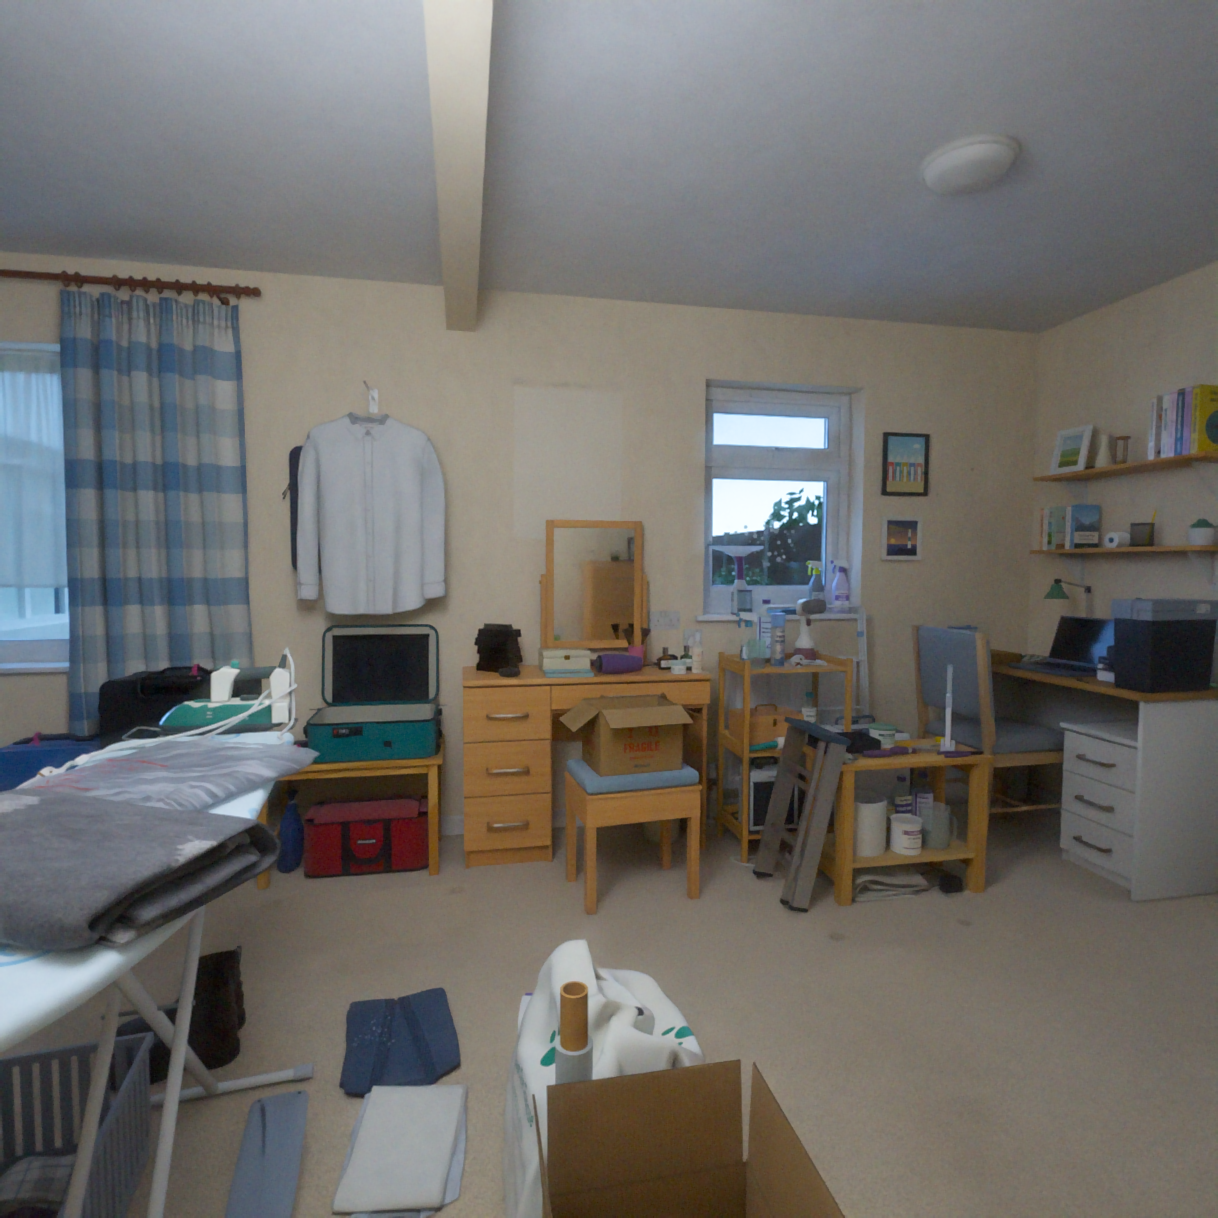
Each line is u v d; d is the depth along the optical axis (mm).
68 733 2647
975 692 2860
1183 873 2542
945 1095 1587
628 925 2335
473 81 1468
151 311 2728
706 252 2670
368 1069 1616
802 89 1758
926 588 3526
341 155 2047
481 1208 1304
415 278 2920
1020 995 1960
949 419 3499
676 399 3224
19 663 2843
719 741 3068
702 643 3313
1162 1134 1480
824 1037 1782
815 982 2018
